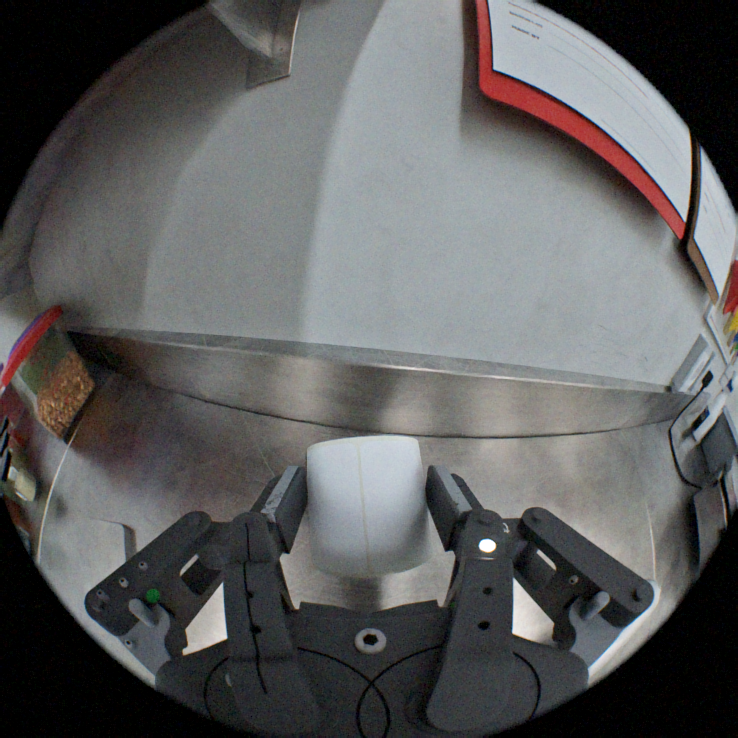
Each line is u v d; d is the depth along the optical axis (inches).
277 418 9.79
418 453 4.11
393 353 7.47
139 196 3.67
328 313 6.88
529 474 7.88
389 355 7.39
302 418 9.68
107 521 3.37
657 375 6.44
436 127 3.10
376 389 7.79
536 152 2.88
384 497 3.14
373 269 5.79
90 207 2.93
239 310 7.03
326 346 7.57
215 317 7.31
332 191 4.44
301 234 5.23
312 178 4.21
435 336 7.06
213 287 6.43
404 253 5.40
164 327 7.89
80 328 8.42
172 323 7.68
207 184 4.03
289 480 3.20
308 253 5.60
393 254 5.45
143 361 8.70
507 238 4.66
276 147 3.58
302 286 6.30
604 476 6.91
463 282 5.72
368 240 5.26
